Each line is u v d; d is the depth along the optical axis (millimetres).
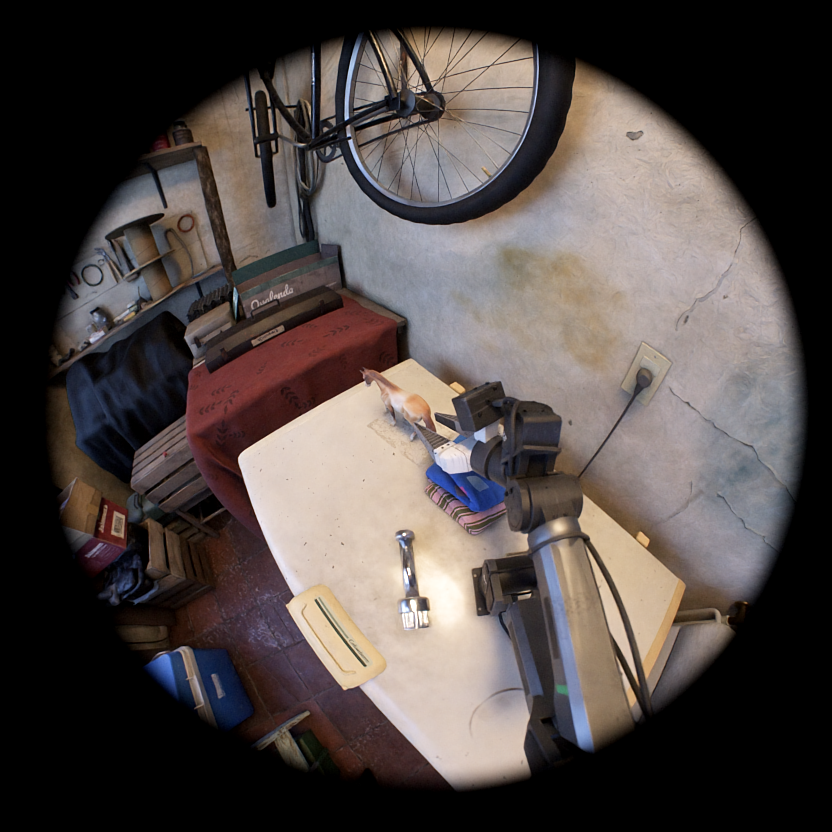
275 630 862
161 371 808
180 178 672
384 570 433
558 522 201
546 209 378
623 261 321
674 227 207
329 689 677
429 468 562
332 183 863
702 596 339
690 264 218
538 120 196
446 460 371
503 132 308
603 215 297
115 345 664
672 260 241
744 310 171
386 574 428
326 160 598
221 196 938
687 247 207
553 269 454
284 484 555
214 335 916
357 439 649
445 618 366
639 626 278
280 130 854
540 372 632
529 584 289
